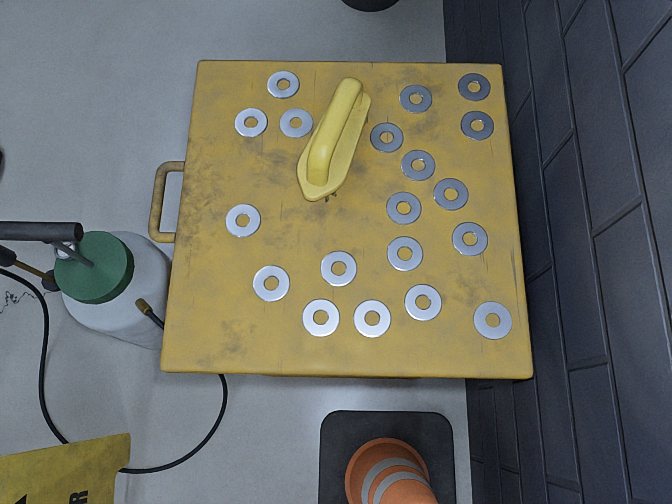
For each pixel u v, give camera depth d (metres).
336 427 1.032
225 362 0.580
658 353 0.427
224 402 1.035
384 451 0.922
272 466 1.029
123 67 1.336
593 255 0.539
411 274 0.612
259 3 1.400
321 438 1.025
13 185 1.229
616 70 0.499
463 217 0.634
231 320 0.595
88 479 0.919
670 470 0.409
